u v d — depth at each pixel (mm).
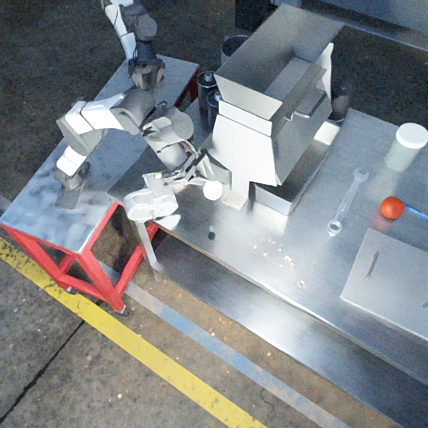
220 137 1051
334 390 1612
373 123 1358
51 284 1902
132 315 1807
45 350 1737
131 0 1286
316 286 1054
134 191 1129
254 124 942
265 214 1179
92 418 1588
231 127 994
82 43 2903
